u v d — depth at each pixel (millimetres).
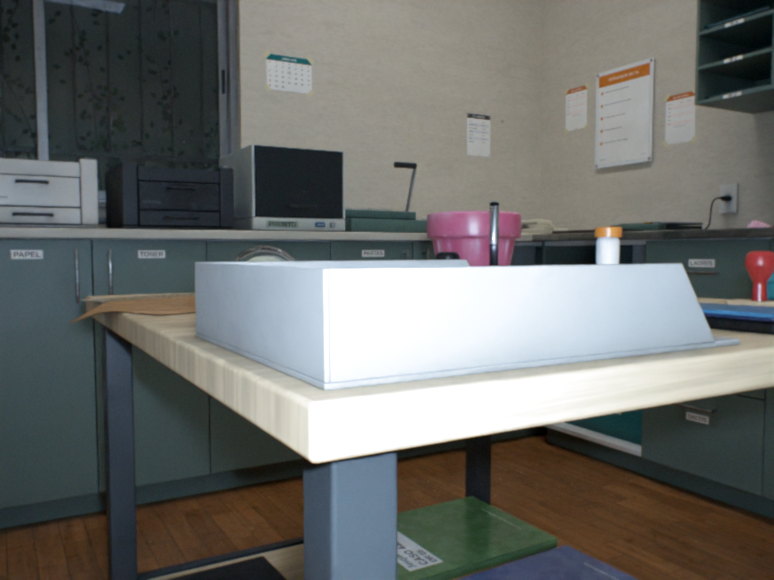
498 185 3583
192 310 797
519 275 407
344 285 350
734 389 481
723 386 474
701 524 2082
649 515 2154
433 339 379
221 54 2911
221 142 2931
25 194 2010
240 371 414
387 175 3251
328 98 3080
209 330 532
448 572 1074
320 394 340
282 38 2959
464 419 365
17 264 1987
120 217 2182
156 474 2215
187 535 2008
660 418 2395
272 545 1239
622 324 453
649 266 463
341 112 3115
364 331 357
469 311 390
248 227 2418
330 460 328
